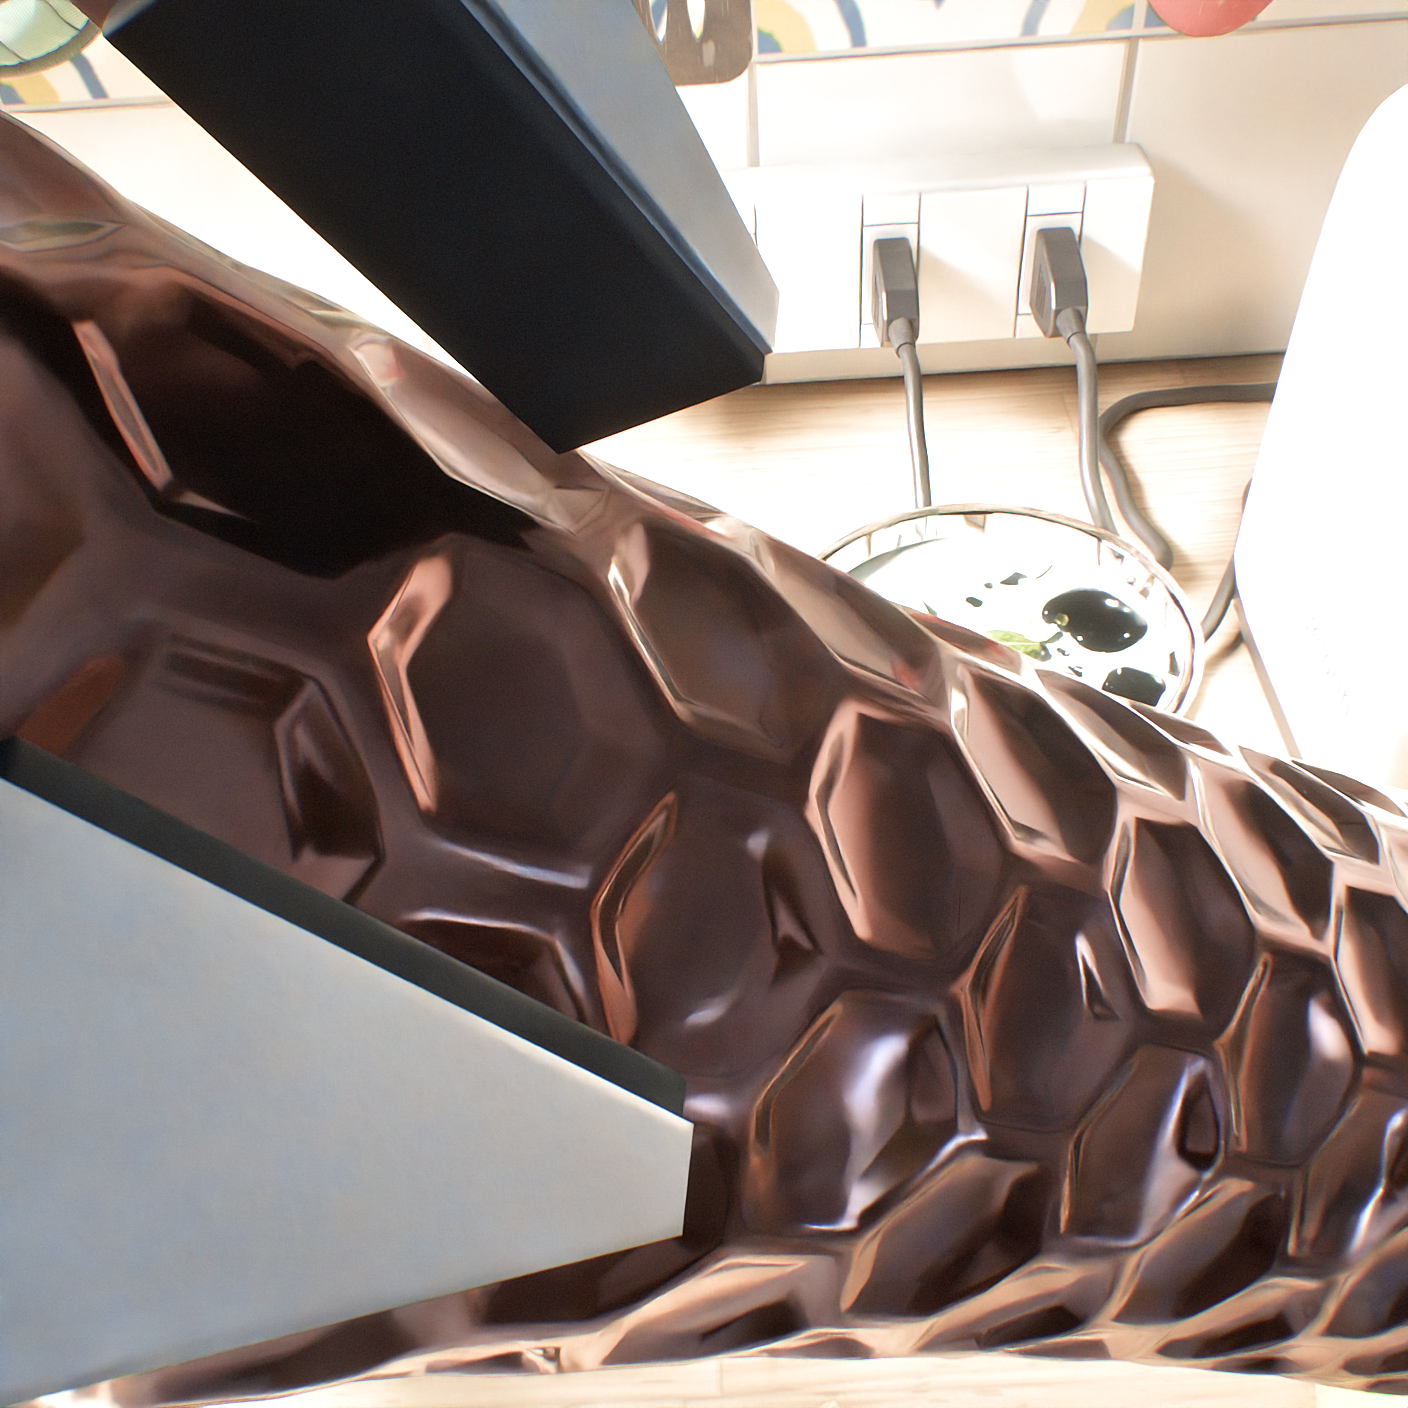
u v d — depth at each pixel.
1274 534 0.519
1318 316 0.478
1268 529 0.526
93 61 0.596
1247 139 0.627
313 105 0.067
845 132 0.622
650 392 0.082
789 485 0.651
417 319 0.079
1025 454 0.657
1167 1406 0.375
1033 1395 0.379
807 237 0.621
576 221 0.072
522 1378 0.389
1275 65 0.606
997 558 0.388
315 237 0.650
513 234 0.073
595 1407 0.383
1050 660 0.360
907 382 0.580
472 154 0.069
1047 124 0.622
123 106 0.610
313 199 0.072
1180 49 0.601
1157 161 0.633
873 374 0.702
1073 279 0.598
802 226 0.618
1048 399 0.685
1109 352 0.696
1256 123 0.623
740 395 0.703
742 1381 0.385
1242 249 0.662
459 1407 0.385
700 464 0.666
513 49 0.066
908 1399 0.380
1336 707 0.472
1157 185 0.641
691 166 0.077
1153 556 0.598
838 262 0.629
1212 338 0.692
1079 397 0.575
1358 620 0.453
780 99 0.612
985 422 0.676
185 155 0.624
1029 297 0.641
